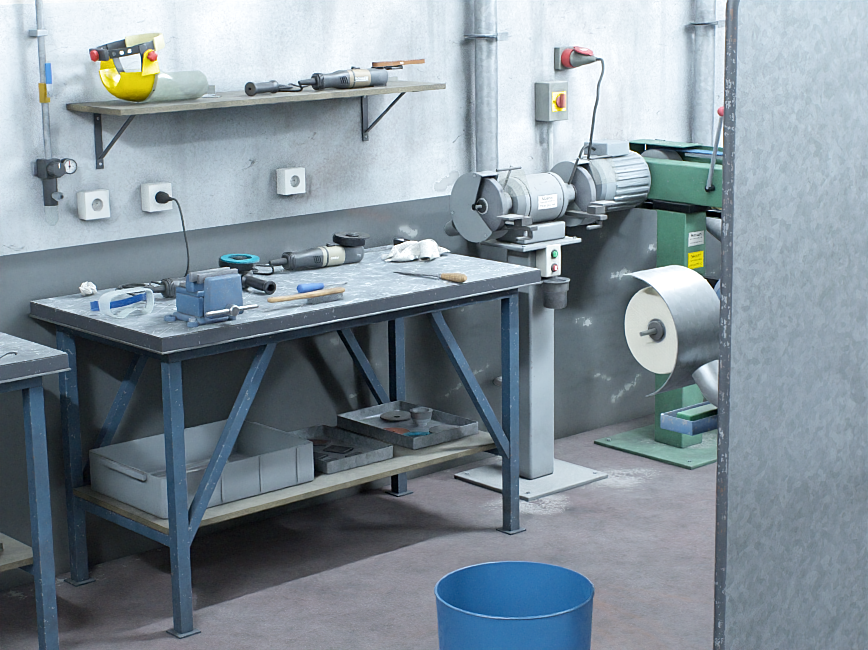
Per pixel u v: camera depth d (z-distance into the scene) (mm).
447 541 5586
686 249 6379
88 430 5332
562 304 5986
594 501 5969
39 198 5106
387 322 6069
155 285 5320
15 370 4383
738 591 3638
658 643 4742
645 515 5814
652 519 5772
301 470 5186
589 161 6156
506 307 5512
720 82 7064
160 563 5423
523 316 6059
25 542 5243
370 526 5743
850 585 3912
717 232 6803
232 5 5453
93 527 5394
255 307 4725
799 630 3805
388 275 5429
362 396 6043
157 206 5325
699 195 6310
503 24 6227
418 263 5630
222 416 5659
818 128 3588
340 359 5953
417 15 5957
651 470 6313
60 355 4463
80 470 5199
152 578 5293
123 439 5420
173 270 5451
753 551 3652
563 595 3892
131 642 4803
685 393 6495
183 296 4777
